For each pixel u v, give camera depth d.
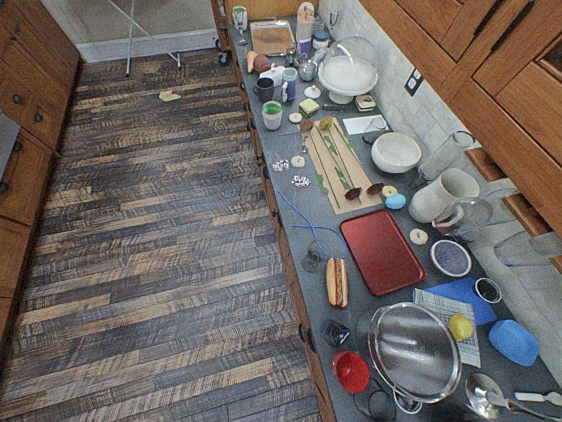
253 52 1.190
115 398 1.307
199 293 1.567
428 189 0.724
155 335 1.450
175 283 1.596
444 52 0.404
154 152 2.133
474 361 0.611
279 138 1.006
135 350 1.413
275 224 1.444
